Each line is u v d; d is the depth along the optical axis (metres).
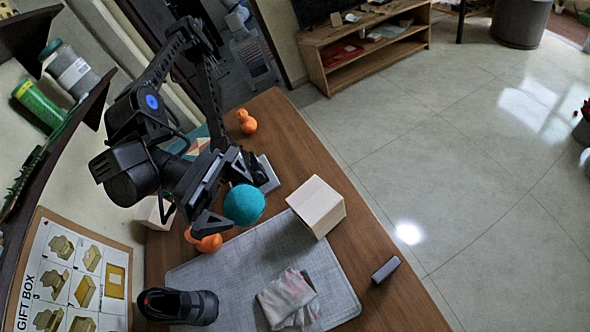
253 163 0.620
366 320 0.375
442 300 0.853
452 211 1.073
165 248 0.648
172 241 0.655
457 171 1.186
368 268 0.434
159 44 1.583
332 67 1.781
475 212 1.017
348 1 1.645
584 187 0.769
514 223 0.892
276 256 0.515
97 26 1.062
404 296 0.377
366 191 1.334
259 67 2.344
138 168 0.232
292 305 0.418
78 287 0.382
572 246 0.674
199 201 0.304
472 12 1.662
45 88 0.508
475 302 0.784
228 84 2.912
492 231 0.926
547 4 1.084
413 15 1.850
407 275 0.398
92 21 1.024
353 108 1.800
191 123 1.905
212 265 0.555
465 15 1.659
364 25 1.547
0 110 0.326
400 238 1.102
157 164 0.274
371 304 0.390
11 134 0.352
